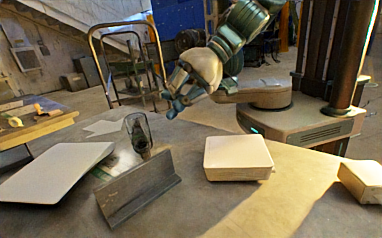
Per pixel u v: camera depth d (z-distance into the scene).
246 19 0.377
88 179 0.351
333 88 0.528
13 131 1.029
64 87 6.250
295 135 0.509
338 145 0.681
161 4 5.090
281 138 0.510
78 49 6.359
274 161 0.333
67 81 5.472
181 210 0.263
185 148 0.407
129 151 0.422
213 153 0.320
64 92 5.713
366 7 0.420
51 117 1.170
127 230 0.245
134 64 3.163
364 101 2.577
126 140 0.474
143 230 0.243
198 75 0.383
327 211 0.235
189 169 0.342
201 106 3.174
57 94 5.568
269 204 0.255
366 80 0.587
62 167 0.351
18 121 1.078
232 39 0.387
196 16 4.572
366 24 0.434
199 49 0.396
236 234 0.223
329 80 0.615
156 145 0.431
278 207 0.249
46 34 5.638
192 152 0.390
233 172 0.289
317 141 0.540
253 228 0.227
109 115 0.660
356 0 0.427
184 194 0.289
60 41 5.934
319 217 0.230
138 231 0.242
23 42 5.147
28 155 0.436
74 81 5.517
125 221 0.254
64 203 0.303
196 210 0.260
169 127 0.512
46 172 0.344
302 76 0.722
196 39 4.051
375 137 1.818
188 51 0.397
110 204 0.252
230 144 0.339
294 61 5.727
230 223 0.237
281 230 0.221
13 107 1.525
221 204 0.264
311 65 0.677
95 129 0.554
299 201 0.253
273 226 0.226
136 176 0.269
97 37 5.717
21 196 0.297
